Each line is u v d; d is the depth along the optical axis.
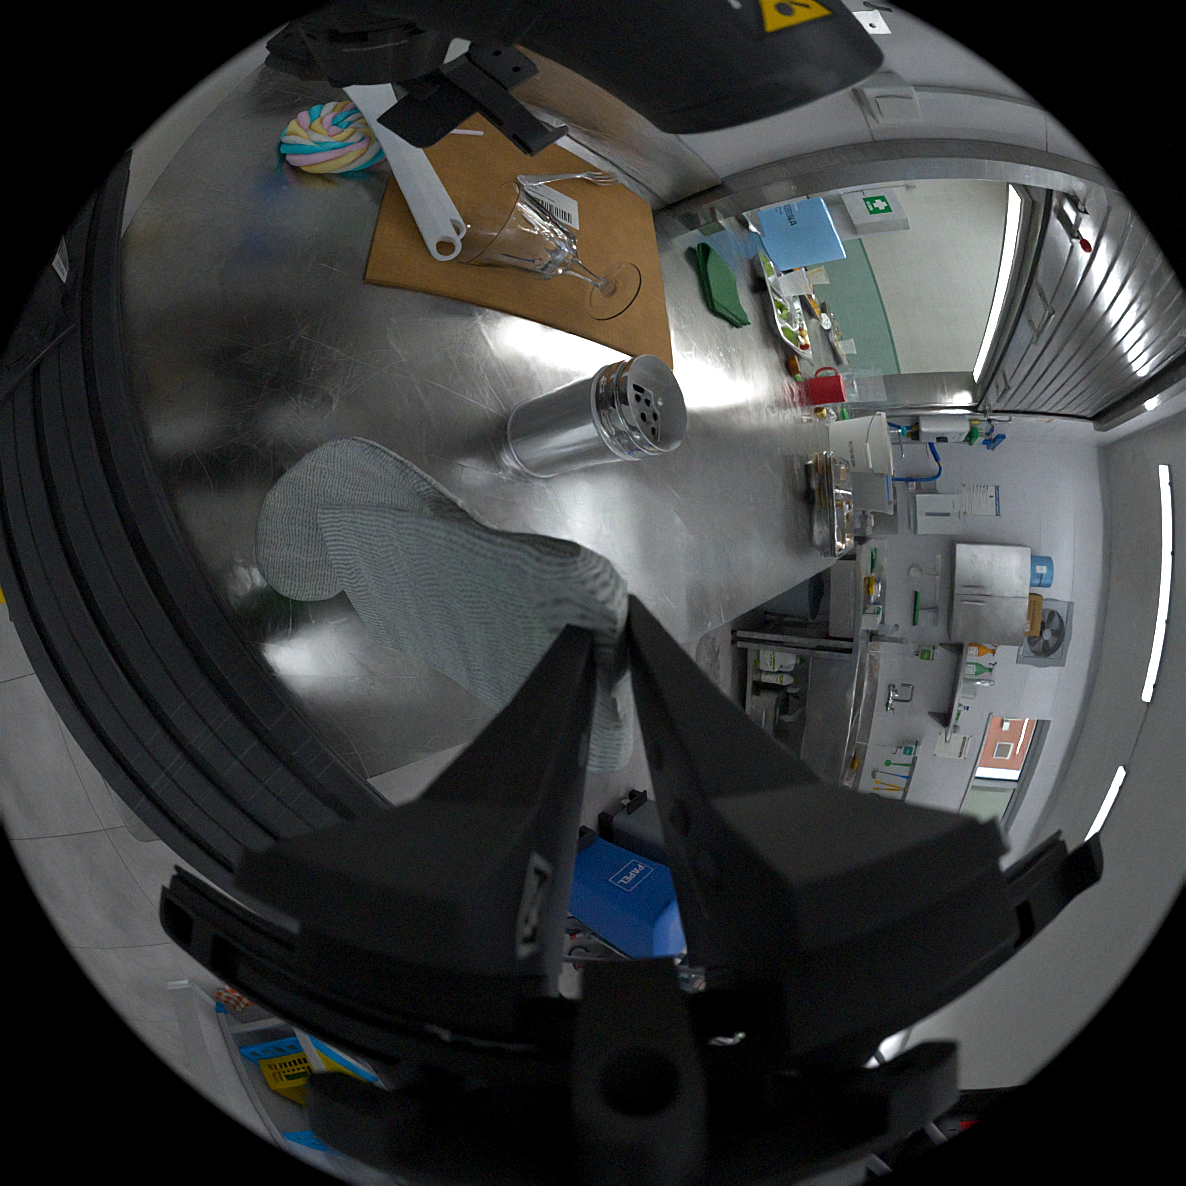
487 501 0.284
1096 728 1.137
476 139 0.207
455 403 0.257
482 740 0.055
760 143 0.292
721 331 0.559
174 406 0.115
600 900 1.263
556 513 0.333
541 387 0.312
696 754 0.052
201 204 0.069
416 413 0.236
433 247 0.210
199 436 0.132
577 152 0.304
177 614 0.114
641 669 0.077
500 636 0.116
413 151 0.153
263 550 0.167
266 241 0.125
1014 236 0.268
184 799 0.101
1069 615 1.486
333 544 0.149
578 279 0.325
